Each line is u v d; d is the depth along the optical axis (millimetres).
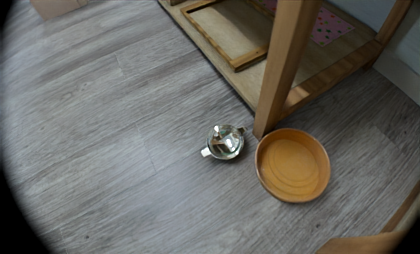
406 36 578
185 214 473
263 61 580
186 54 803
